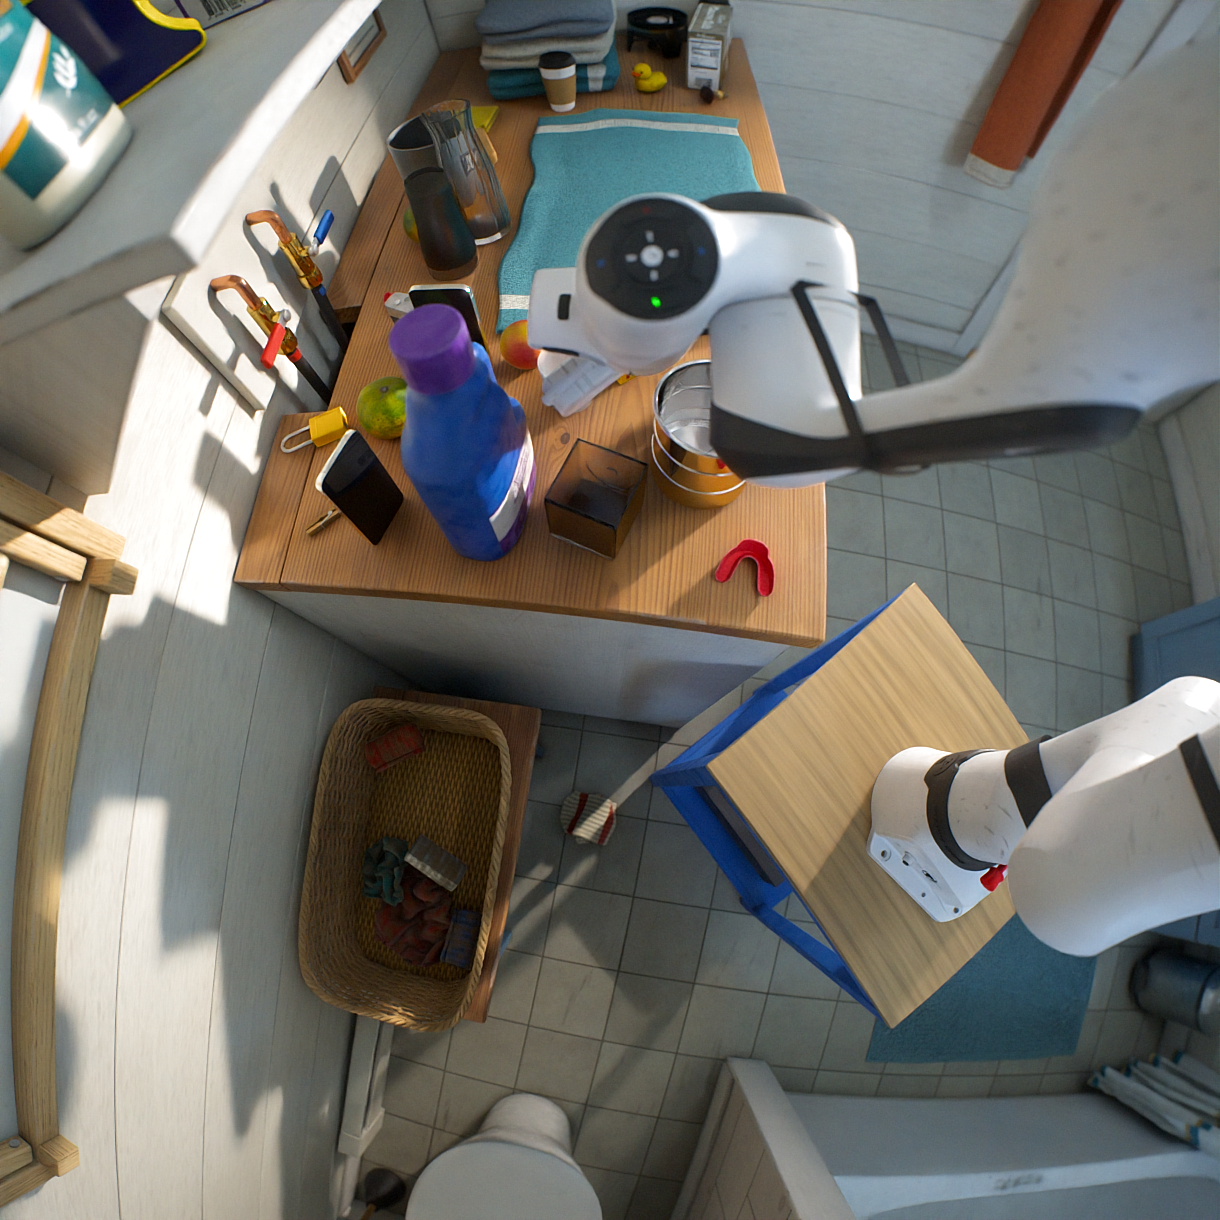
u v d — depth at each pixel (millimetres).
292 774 892
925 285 1085
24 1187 342
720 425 299
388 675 1228
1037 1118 818
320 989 876
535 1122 1165
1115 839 199
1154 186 54
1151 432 1028
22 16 103
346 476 510
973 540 1214
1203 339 68
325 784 923
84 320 205
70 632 413
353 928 1044
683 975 1287
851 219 989
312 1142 1104
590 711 1353
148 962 594
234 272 508
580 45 570
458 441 402
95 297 187
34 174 153
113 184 183
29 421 301
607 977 1332
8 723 385
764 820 599
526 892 1410
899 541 1274
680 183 595
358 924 1046
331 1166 1232
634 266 224
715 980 1265
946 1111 945
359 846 1048
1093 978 954
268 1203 905
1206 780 146
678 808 1222
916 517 1266
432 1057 1407
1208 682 200
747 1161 895
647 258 220
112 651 503
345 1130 1226
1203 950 779
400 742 939
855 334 239
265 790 819
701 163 592
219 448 595
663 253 216
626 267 226
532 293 361
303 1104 1045
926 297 1123
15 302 184
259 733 786
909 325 1242
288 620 816
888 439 209
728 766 617
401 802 1056
